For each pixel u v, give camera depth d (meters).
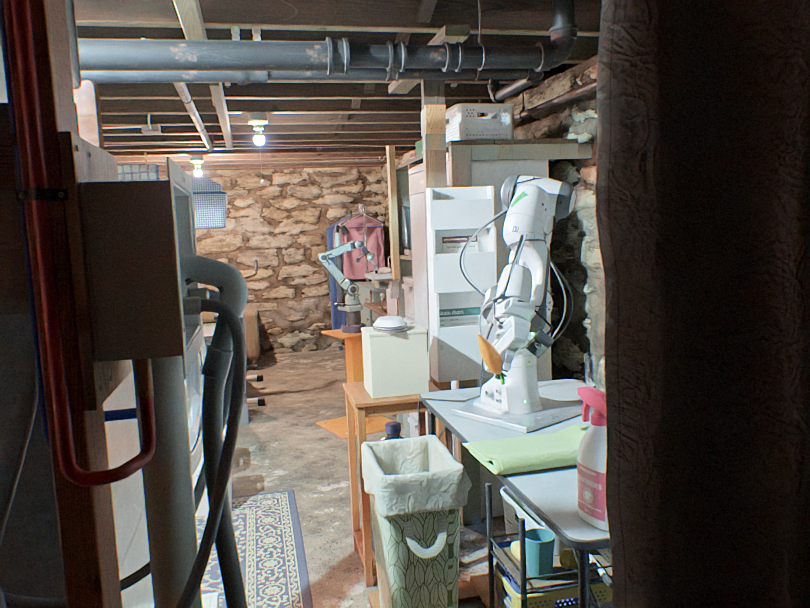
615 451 0.822
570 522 1.333
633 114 0.760
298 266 7.574
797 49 0.793
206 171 7.251
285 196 7.474
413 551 1.994
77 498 0.723
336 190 7.568
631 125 0.762
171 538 0.843
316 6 2.325
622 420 0.815
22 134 0.675
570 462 1.620
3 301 0.769
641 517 0.817
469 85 3.735
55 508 1.013
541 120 3.507
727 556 0.918
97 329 0.719
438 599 2.073
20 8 0.647
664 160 0.771
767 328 0.853
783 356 0.848
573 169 3.163
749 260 0.857
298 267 7.576
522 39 2.925
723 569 0.923
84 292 0.702
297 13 2.314
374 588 2.561
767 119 0.814
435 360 2.786
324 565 2.753
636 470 0.813
